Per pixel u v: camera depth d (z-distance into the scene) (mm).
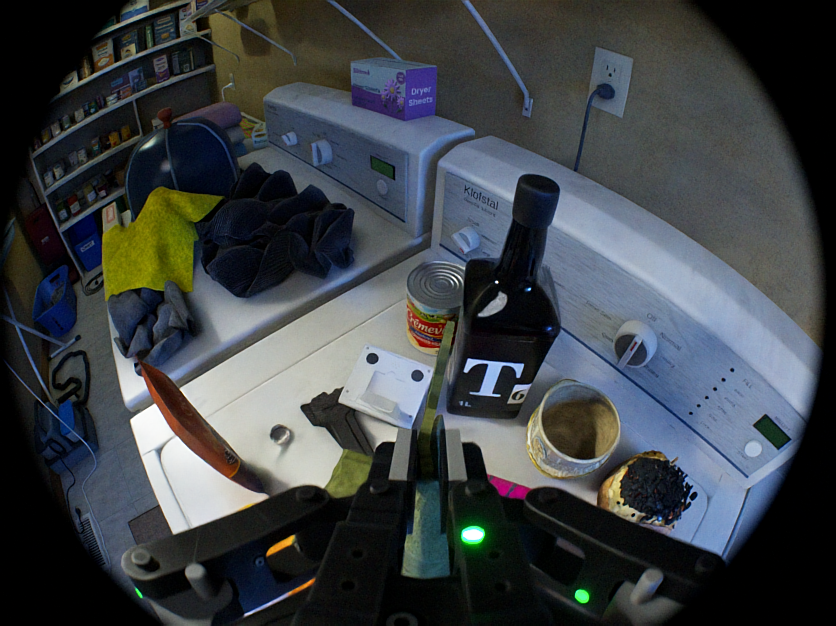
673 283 343
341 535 62
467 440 389
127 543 853
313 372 450
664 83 394
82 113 1383
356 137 645
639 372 409
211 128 678
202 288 569
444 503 95
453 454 108
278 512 74
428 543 137
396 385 409
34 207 1551
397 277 593
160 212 524
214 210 642
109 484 1017
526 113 630
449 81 727
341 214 553
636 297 372
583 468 302
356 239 663
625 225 394
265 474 349
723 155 375
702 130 385
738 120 323
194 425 215
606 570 55
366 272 619
